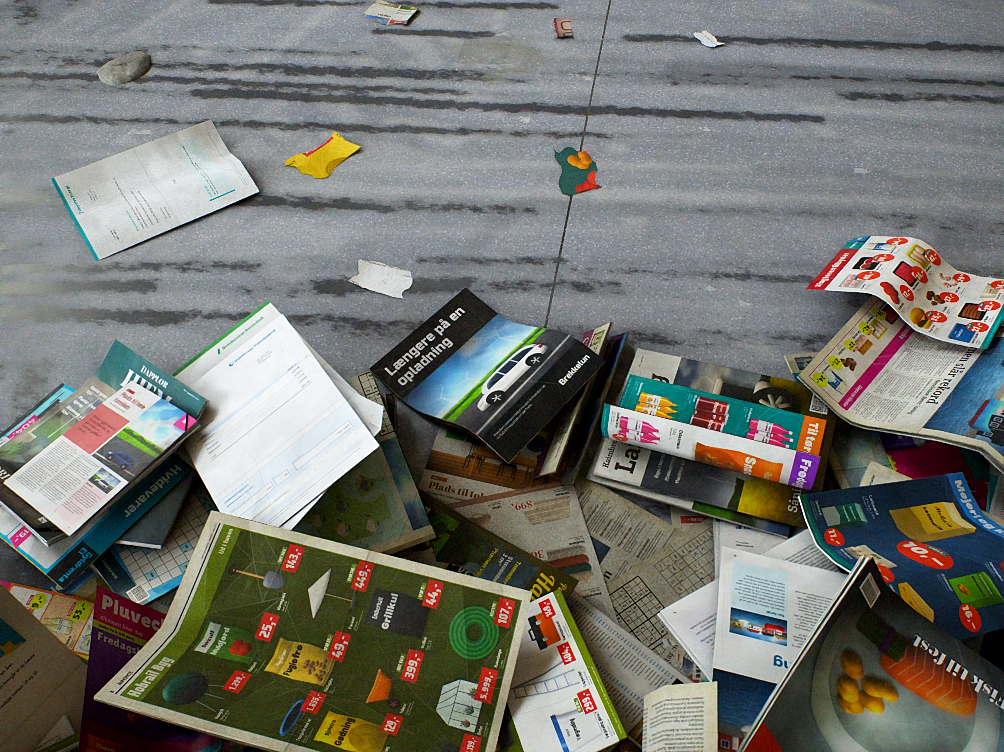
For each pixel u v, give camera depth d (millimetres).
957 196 1657
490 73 1857
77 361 1423
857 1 2020
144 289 1511
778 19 1977
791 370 1374
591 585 1207
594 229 1600
